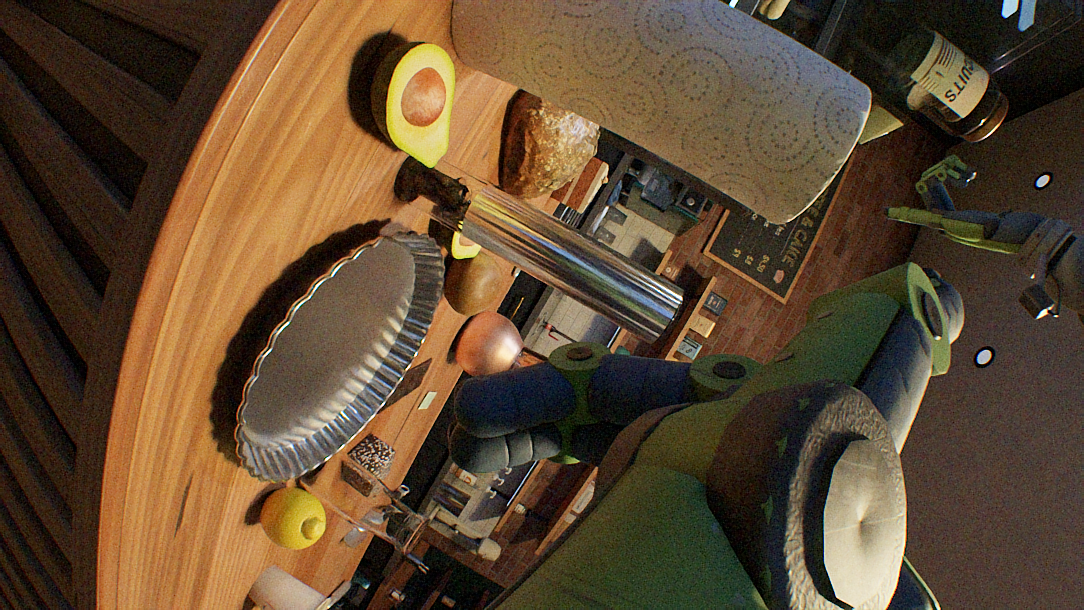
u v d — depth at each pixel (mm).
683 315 2523
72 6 236
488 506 2741
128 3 196
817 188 215
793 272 2465
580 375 82
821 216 2435
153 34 200
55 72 211
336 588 883
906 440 1688
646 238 2601
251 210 192
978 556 991
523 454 91
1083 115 1139
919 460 1538
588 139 463
